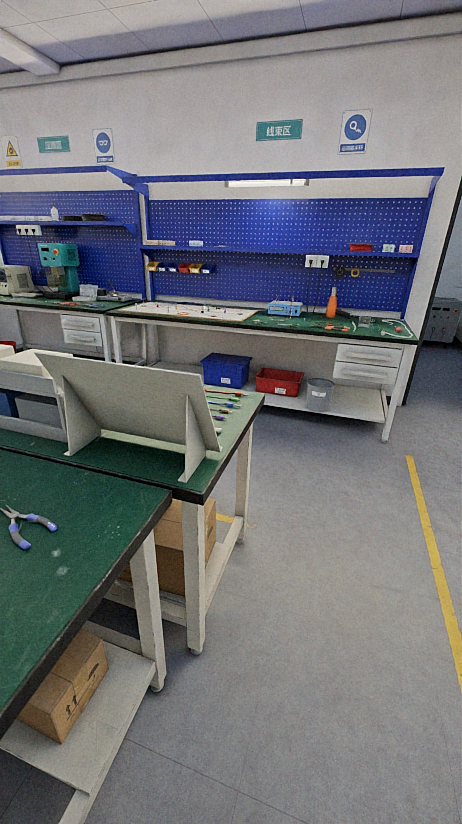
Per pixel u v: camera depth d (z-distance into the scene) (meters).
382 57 2.382
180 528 1.248
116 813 0.910
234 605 1.442
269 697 1.152
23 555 0.686
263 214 2.955
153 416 0.959
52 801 0.927
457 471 2.352
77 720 0.929
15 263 3.985
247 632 1.343
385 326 2.670
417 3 2.129
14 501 0.825
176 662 1.241
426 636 1.346
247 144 2.826
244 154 2.860
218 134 2.860
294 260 3.025
